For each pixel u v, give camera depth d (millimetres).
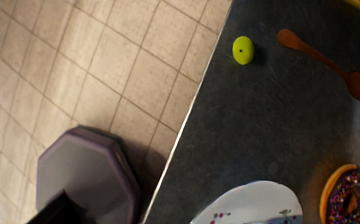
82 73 1327
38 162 1106
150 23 1295
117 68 1315
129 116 1325
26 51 1341
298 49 374
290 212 389
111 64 1316
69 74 1331
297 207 386
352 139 391
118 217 1094
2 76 1359
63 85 1337
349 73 377
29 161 1377
